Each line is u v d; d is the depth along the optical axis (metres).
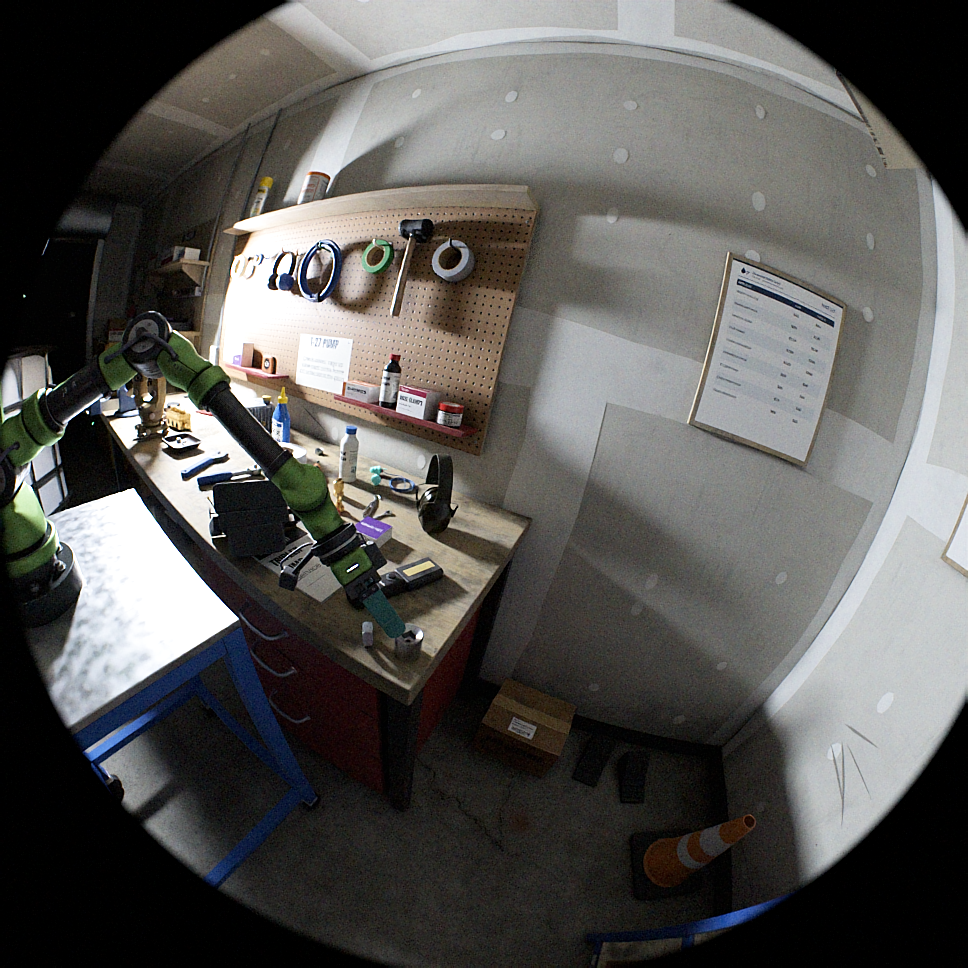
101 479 1.534
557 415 0.931
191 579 0.386
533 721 0.998
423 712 0.773
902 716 0.315
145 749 0.465
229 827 0.421
